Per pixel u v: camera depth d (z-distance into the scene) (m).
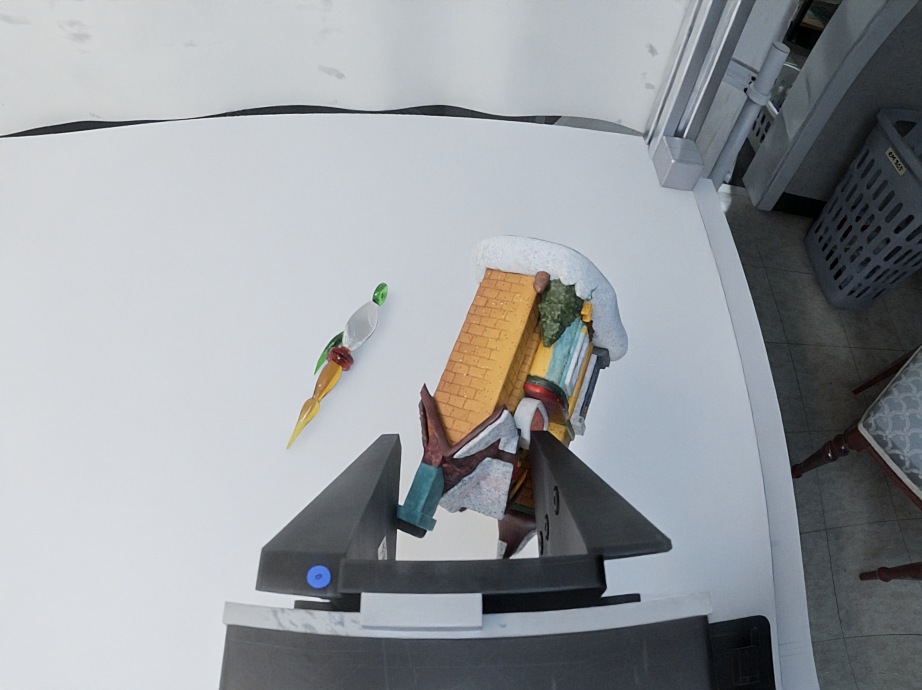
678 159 0.451
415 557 0.309
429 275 0.413
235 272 0.407
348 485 0.143
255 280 0.404
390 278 0.410
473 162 0.480
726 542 0.317
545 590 0.093
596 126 1.152
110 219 0.433
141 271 0.405
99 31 0.408
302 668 0.086
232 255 0.415
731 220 1.743
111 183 0.458
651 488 0.336
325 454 0.339
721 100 1.277
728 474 0.342
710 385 0.377
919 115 1.256
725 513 0.328
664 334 0.397
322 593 0.097
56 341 0.367
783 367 1.448
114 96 0.479
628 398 0.369
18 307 0.381
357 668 0.087
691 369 0.383
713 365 0.386
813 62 1.327
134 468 0.323
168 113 0.501
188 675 0.259
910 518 1.204
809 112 1.383
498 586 0.094
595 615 0.093
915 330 1.560
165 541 0.301
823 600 1.093
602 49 0.453
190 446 0.335
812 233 1.660
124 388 0.352
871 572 1.081
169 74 0.455
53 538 0.290
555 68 0.473
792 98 1.464
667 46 0.429
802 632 0.285
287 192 0.452
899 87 1.255
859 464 1.290
